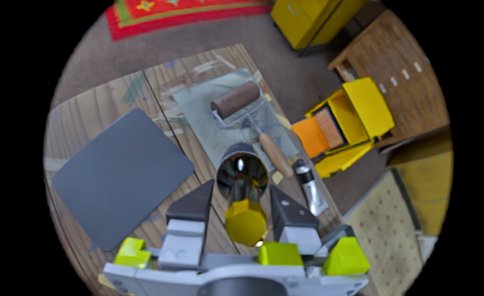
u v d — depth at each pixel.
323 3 1.054
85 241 0.251
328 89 1.573
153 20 1.190
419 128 1.196
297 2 1.200
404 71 1.116
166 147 0.324
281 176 0.387
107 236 0.262
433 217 1.317
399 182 1.577
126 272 0.087
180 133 0.341
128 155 0.300
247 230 0.102
